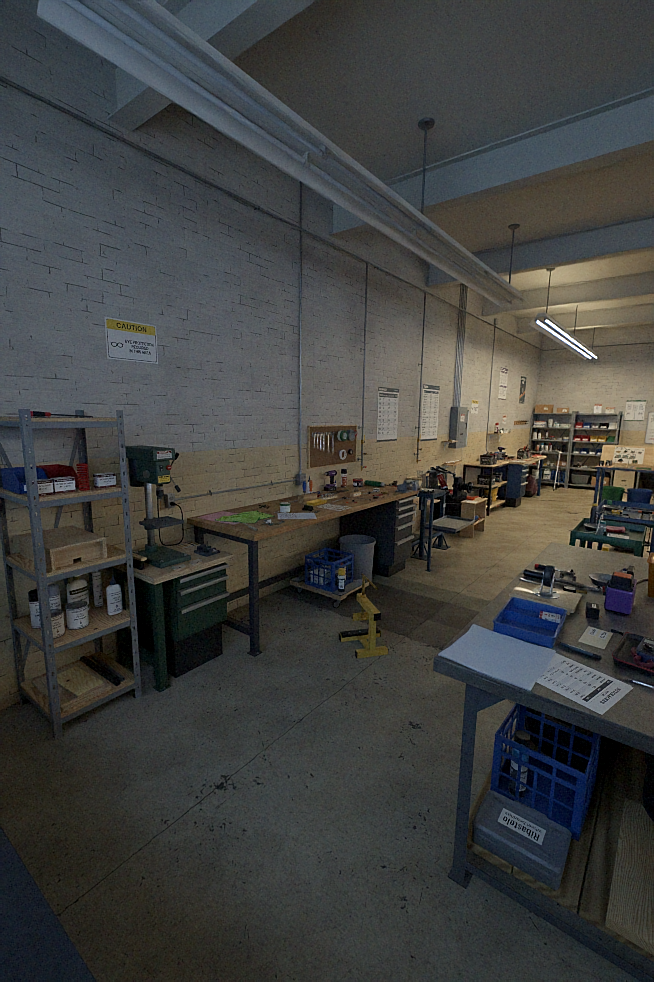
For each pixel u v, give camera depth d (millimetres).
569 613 1872
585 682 1396
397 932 1482
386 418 5563
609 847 1637
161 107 2535
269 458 4031
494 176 3416
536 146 3221
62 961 703
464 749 1563
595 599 2036
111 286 2770
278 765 2179
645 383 9895
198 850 1752
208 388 3425
